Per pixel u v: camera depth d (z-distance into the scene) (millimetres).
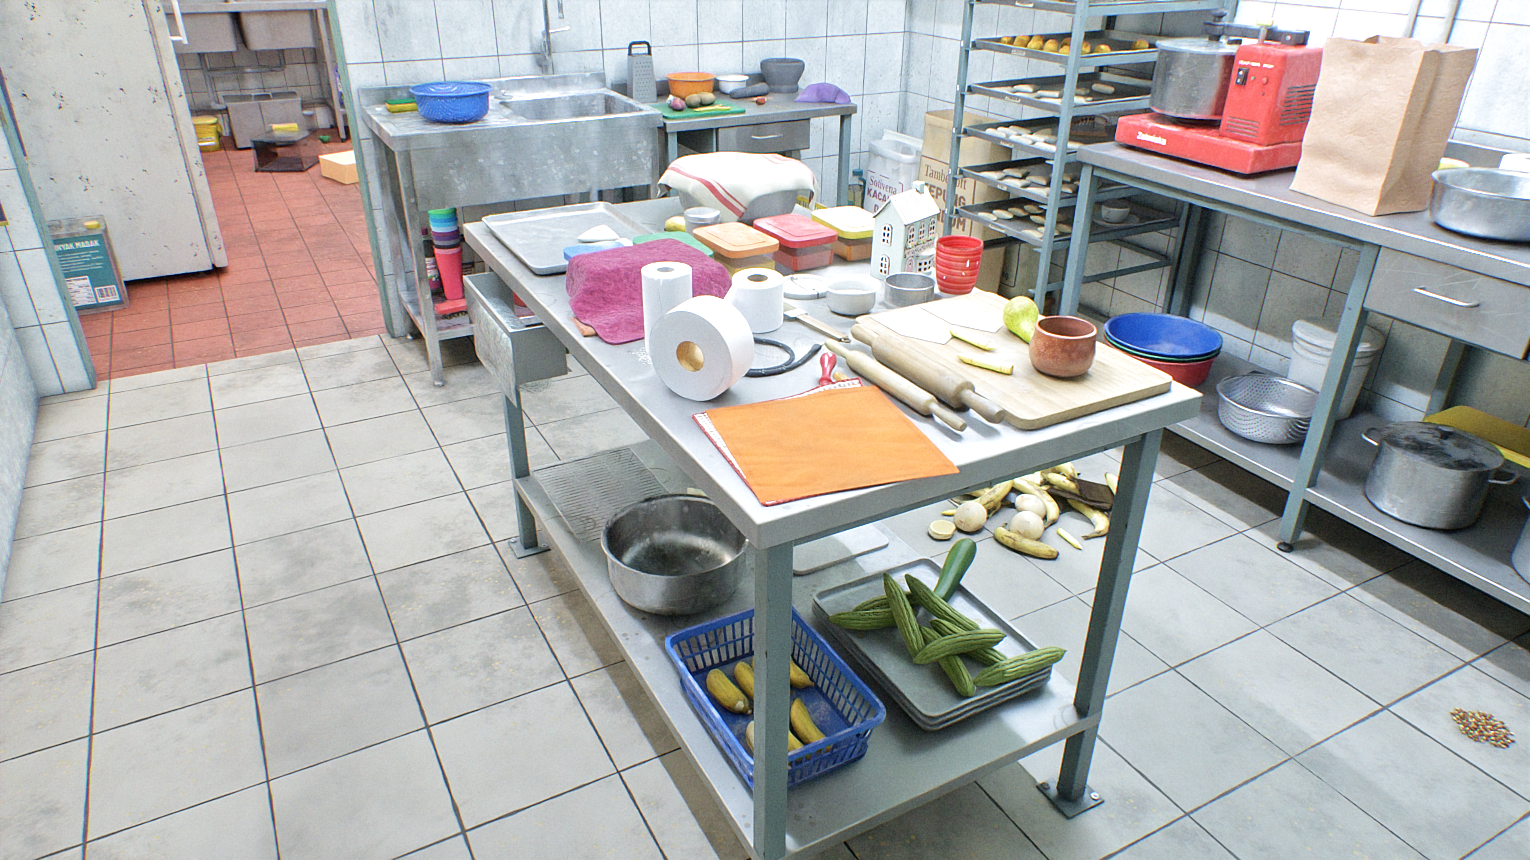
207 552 2620
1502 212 2077
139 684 2182
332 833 1840
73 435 3178
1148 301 3604
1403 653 2307
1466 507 2353
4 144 3084
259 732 2059
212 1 6644
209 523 2740
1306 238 3029
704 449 1348
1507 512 2468
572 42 3764
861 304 1762
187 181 4292
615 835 1839
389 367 3655
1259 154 2573
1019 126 3438
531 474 2551
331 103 7082
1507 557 2299
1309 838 1849
